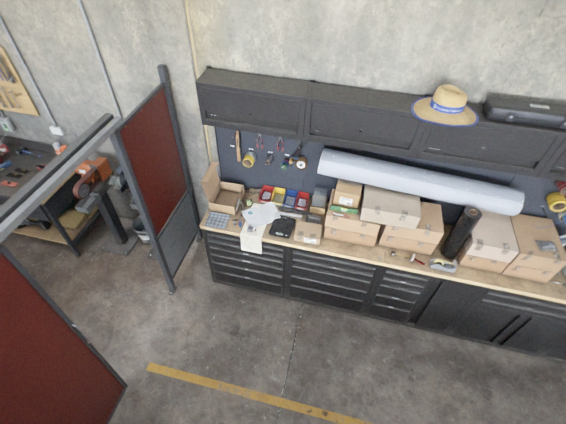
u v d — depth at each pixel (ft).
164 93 9.236
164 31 8.422
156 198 9.855
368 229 9.269
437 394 10.062
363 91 8.031
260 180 10.980
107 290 12.120
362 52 7.683
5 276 5.457
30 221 12.912
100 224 14.153
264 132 8.709
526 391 10.179
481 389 10.184
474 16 6.752
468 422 9.601
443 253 9.547
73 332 7.251
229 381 10.177
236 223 10.255
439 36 7.122
